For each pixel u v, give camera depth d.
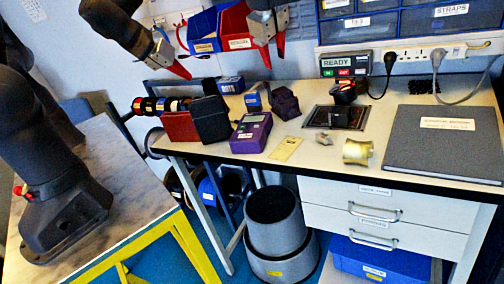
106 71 1.801
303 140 0.799
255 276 1.470
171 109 1.381
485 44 0.689
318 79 1.120
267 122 0.849
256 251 1.358
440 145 0.627
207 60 1.366
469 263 0.692
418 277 0.974
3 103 0.448
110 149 0.966
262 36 0.673
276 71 1.226
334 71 0.883
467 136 0.630
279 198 1.333
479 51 0.711
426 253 0.703
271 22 0.659
